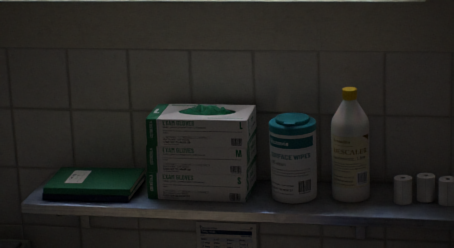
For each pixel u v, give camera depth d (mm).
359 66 3008
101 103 3170
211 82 3095
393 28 2967
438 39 2953
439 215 2861
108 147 3201
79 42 3137
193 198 3012
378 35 2979
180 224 3221
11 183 3286
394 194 2941
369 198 2981
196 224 3207
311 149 2944
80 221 3265
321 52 3018
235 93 3091
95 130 3195
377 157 3064
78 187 3038
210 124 2949
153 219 3233
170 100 3130
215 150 2965
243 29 3041
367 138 2930
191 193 3009
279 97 3071
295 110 3072
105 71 3143
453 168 3033
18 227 3318
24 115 3223
